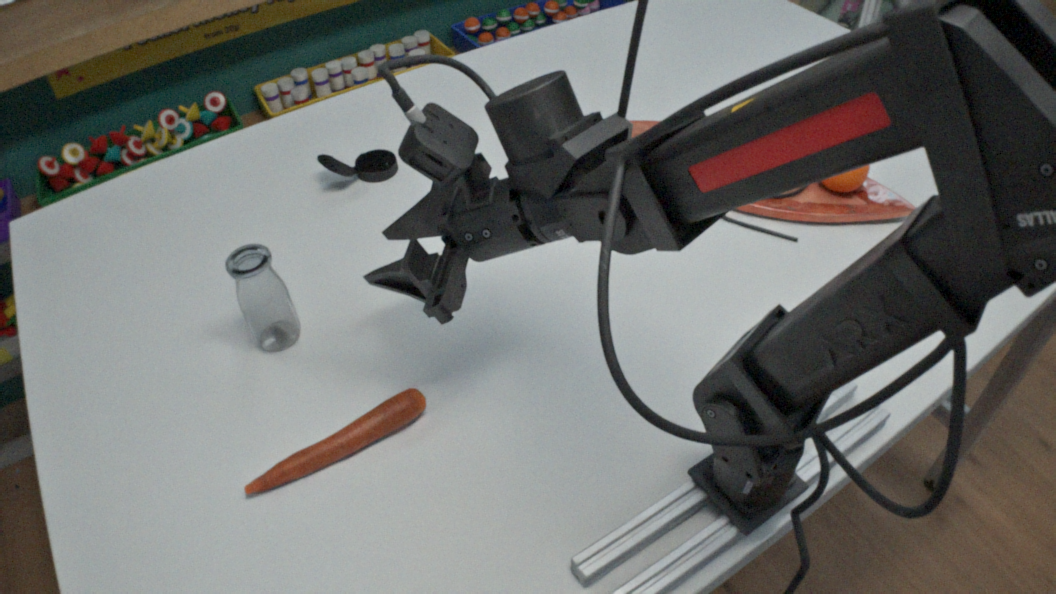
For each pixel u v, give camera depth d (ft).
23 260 2.669
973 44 0.781
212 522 1.863
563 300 2.431
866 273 1.147
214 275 2.569
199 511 1.886
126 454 2.018
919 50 0.817
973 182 0.863
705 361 2.226
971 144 0.835
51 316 2.438
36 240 2.757
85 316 2.434
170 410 2.135
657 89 3.413
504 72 3.569
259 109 4.290
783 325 1.398
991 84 0.790
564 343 2.296
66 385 2.207
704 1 4.160
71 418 2.111
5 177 3.624
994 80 0.785
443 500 1.910
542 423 2.081
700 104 1.105
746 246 2.599
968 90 0.815
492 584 1.738
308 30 4.159
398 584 1.741
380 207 2.820
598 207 1.479
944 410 4.172
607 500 1.897
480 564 1.777
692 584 1.719
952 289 1.035
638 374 2.198
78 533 1.826
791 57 0.947
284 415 2.119
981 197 0.866
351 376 2.222
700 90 3.401
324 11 4.142
